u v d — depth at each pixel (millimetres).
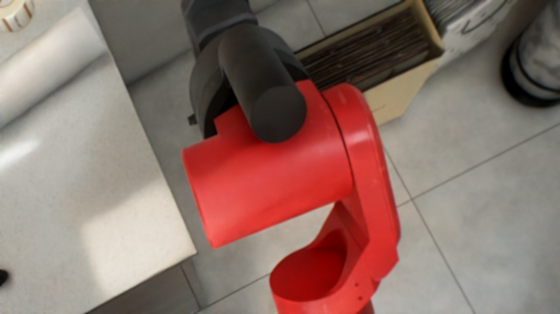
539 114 1859
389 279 1823
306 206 452
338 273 487
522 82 1801
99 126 1021
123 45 1793
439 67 1880
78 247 990
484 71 1898
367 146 434
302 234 1871
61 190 1009
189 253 969
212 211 443
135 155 1006
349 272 466
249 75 430
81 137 1021
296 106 414
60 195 1008
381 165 439
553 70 1685
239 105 480
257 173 439
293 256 524
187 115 1973
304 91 463
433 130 1883
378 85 1560
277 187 440
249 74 431
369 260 462
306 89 464
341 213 503
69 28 1008
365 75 1546
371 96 1616
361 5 1974
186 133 1963
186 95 1985
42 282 986
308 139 437
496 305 1782
